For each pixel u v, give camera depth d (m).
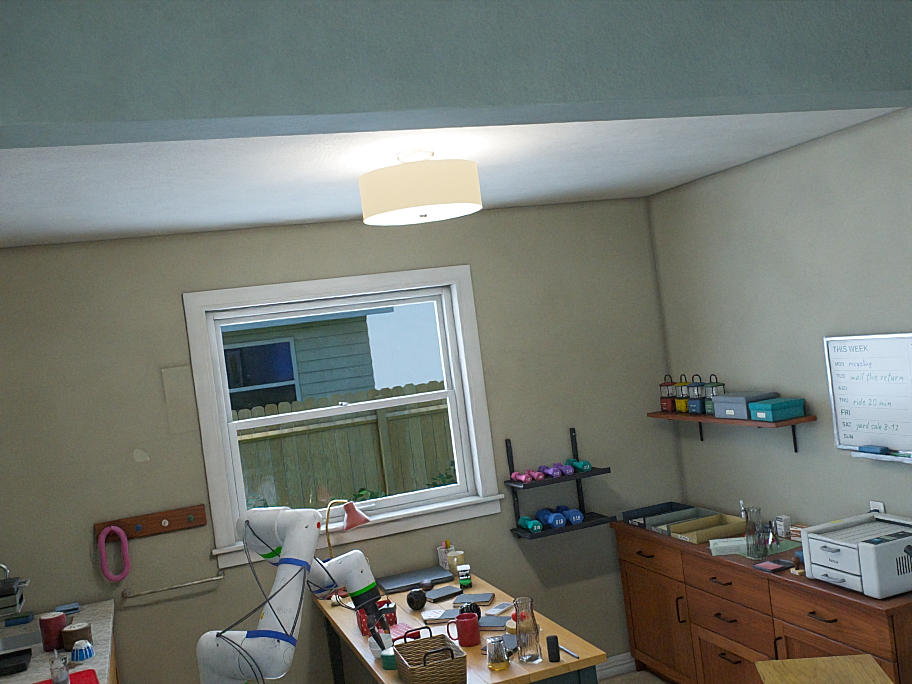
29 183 2.654
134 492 3.946
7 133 1.140
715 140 3.393
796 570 3.462
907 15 1.590
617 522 4.694
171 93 1.173
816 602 3.311
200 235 4.068
